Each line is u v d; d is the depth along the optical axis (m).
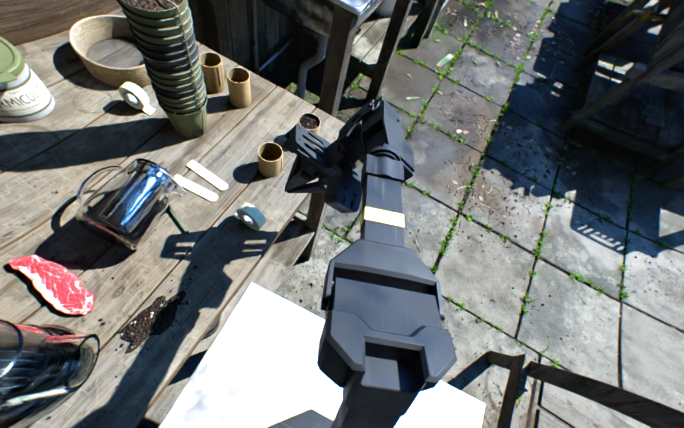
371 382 0.243
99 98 0.769
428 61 2.344
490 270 1.670
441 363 0.245
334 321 0.254
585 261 1.797
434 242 1.687
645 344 1.636
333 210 1.668
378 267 0.310
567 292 1.690
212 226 0.677
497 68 2.450
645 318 1.700
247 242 0.674
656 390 1.546
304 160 0.555
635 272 1.821
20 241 0.606
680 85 1.841
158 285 0.612
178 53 0.573
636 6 2.450
